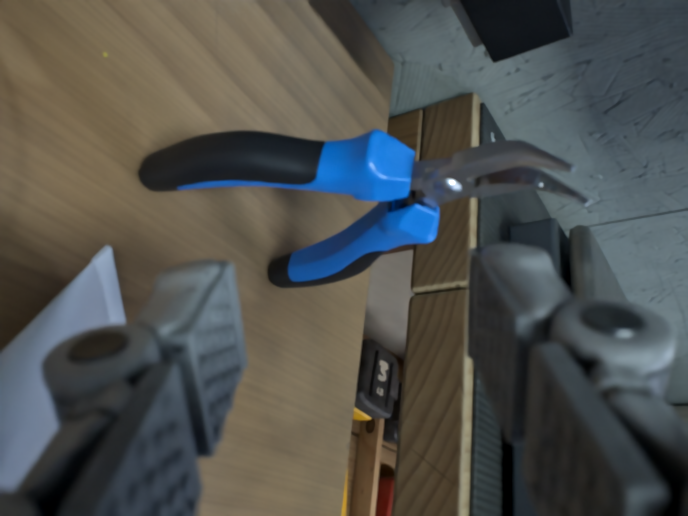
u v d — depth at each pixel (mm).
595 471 55
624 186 440
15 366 118
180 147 168
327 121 280
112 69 178
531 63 346
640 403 60
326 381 246
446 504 258
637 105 364
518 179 147
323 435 238
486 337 93
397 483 276
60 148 160
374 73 331
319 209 262
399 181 151
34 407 119
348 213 283
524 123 393
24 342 120
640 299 606
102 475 55
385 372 666
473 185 152
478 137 353
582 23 316
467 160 146
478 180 152
